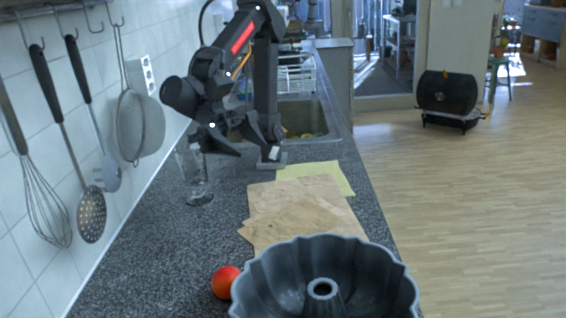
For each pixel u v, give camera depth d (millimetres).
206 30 1910
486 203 2390
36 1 609
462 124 3270
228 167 1108
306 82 1927
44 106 623
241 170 1084
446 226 2216
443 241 2096
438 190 2583
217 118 738
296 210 870
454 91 3148
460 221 2246
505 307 1637
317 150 1166
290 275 638
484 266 1885
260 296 606
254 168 1089
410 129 3605
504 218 2229
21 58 570
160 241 807
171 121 1289
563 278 1745
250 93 1717
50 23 648
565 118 3564
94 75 797
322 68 2184
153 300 651
